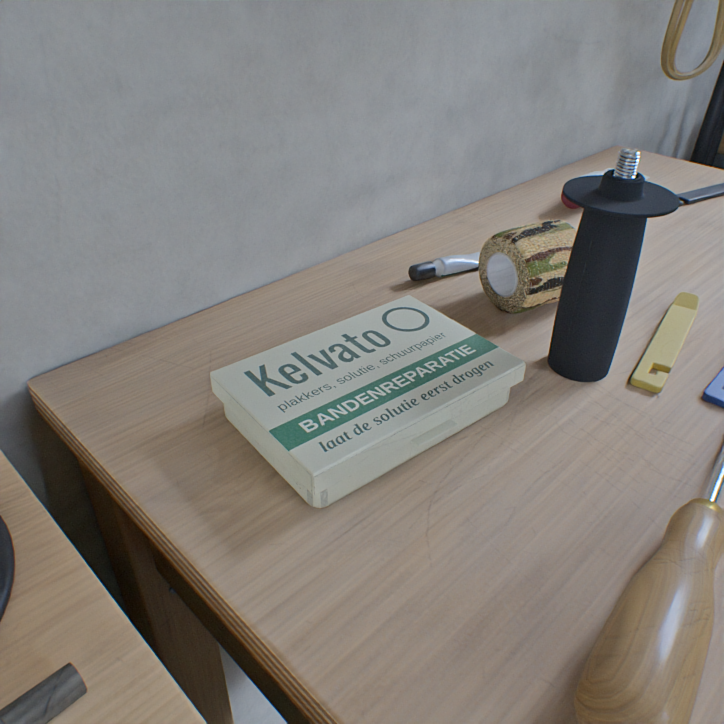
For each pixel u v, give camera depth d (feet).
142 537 1.239
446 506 0.870
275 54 1.183
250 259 1.343
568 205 1.740
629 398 1.075
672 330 1.229
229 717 1.759
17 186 0.965
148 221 1.141
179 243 1.205
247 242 1.318
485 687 0.666
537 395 1.078
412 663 0.686
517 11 1.624
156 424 1.000
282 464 0.883
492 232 1.638
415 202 1.651
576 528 0.842
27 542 0.809
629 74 2.181
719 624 0.730
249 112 1.195
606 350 1.074
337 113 1.346
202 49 1.081
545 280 1.213
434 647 0.701
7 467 0.918
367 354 1.018
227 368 0.980
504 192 1.881
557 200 1.834
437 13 1.430
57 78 0.943
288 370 0.979
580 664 0.688
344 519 0.849
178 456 0.942
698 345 1.214
